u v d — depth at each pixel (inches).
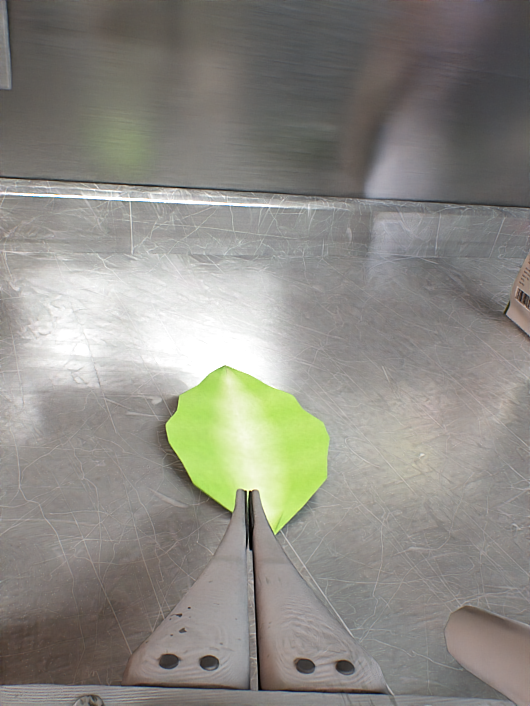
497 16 21.43
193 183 21.33
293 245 23.38
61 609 9.61
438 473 14.13
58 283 18.42
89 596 9.89
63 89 18.00
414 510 12.95
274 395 14.92
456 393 17.26
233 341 17.43
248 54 19.24
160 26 17.86
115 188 19.95
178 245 21.60
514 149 25.47
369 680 5.00
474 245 26.87
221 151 20.95
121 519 11.32
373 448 14.47
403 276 23.93
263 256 23.06
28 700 4.26
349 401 15.95
